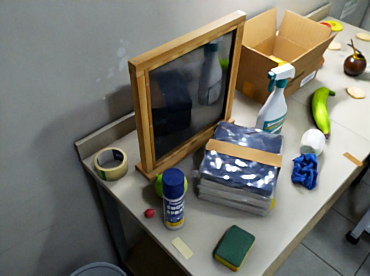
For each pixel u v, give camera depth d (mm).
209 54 902
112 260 1558
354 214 1961
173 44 762
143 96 767
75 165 1039
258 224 884
